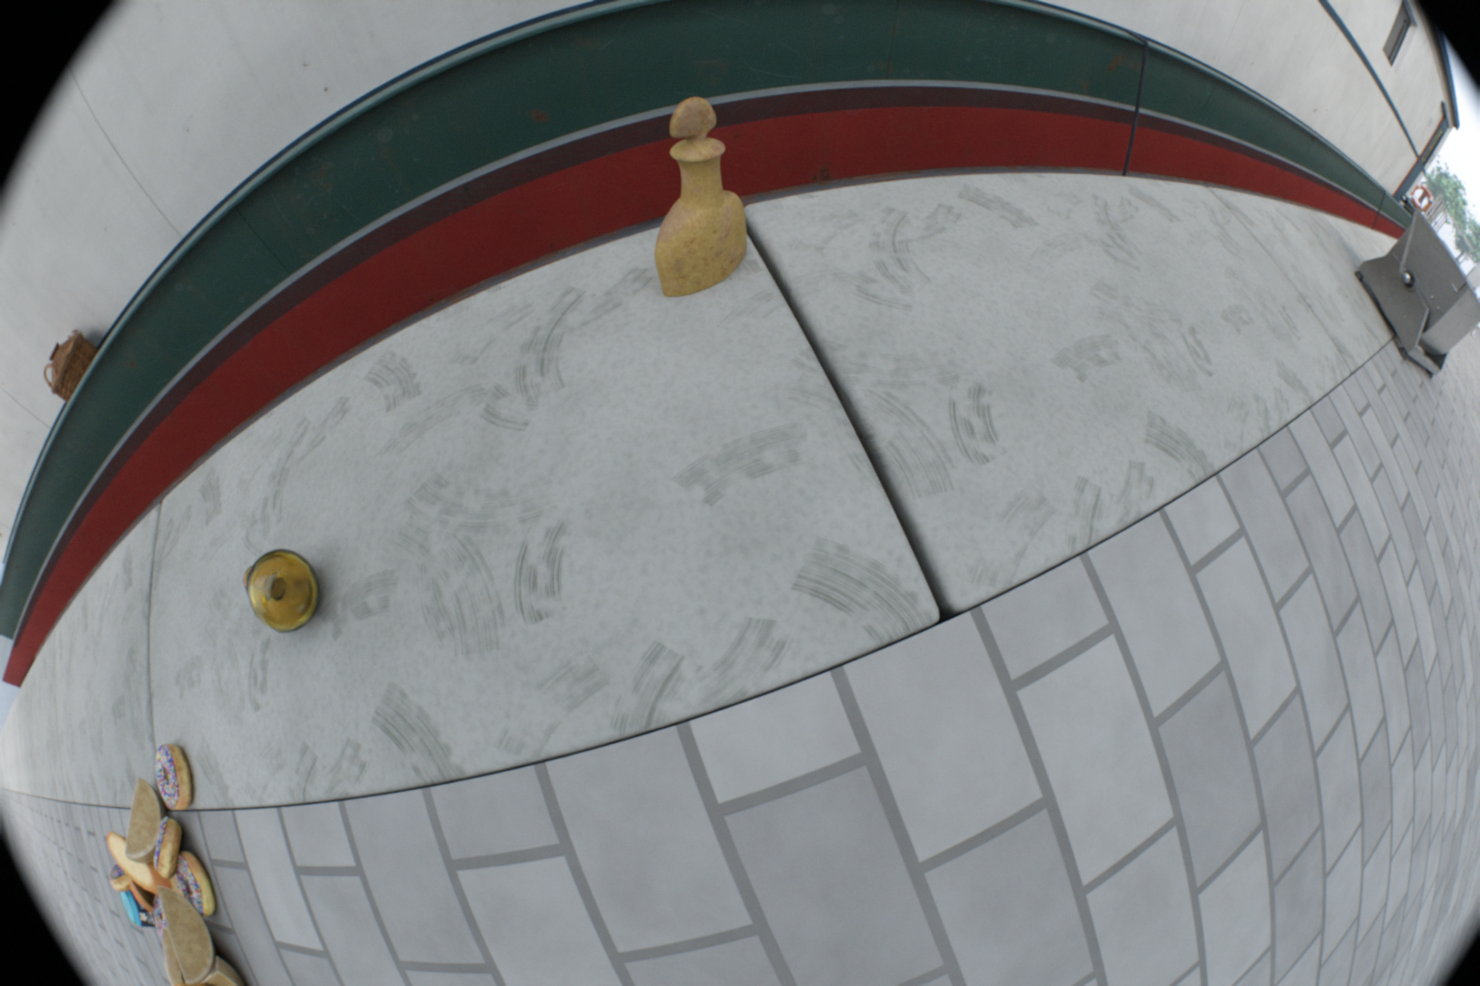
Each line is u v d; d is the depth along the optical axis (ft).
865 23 1.906
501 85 1.664
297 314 2.052
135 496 1.986
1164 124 2.672
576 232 2.630
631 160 2.320
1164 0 2.216
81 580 1.832
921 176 2.939
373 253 2.055
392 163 1.731
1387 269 1.628
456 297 2.586
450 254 2.351
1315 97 2.793
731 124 2.305
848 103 2.346
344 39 1.450
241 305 1.787
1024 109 2.544
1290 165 3.069
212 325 1.720
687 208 1.318
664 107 2.159
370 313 2.387
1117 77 2.314
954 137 2.735
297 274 1.881
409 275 2.321
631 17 1.589
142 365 1.439
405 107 1.498
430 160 1.844
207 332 1.725
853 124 2.503
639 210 2.663
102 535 1.854
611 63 1.800
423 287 2.450
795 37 1.935
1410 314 1.492
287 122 1.696
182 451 2.129
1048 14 1.785
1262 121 2.531
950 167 2.999
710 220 1.348
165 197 1.286
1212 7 2.048
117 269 1.262
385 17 1.497
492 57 1.500
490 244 2.430
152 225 1.344
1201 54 2.836
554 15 2.124
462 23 1.868
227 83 1.036
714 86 2.124
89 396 1.127
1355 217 4.348
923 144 2.756
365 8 1.338
